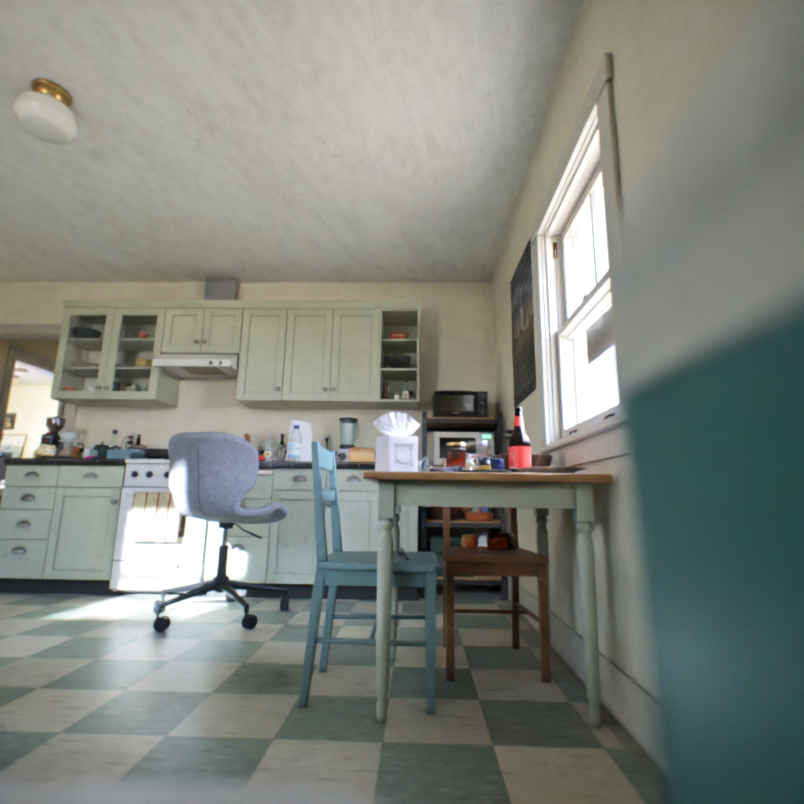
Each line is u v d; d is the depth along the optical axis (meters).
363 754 1.253
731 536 0.124
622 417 0.190
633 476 0.180
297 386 3.705
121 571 3.168
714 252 0.129
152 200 3.079
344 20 1.902
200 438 2.514
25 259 3.877
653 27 1.310
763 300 0.111
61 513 3.280
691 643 0.142
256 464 2.611
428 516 3.684
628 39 1.469
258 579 3.154
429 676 1.516
